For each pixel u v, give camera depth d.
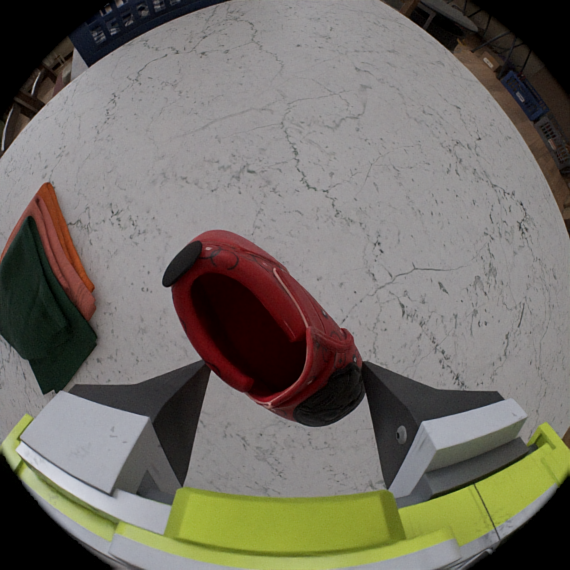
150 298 0.202
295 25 0.234
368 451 0.206
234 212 0.211
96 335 0.190
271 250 0.212
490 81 1.304
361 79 0.232
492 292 0.226
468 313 0.222
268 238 0.212
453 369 0.217
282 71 0.225
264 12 0.234
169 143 0.211
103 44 0.249
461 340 0.219
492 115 0.248
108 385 0.072
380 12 0.253
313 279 0.213
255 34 0.228
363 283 0.215
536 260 0.236
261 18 0.232
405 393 0.079
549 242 0.241
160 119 0.212
